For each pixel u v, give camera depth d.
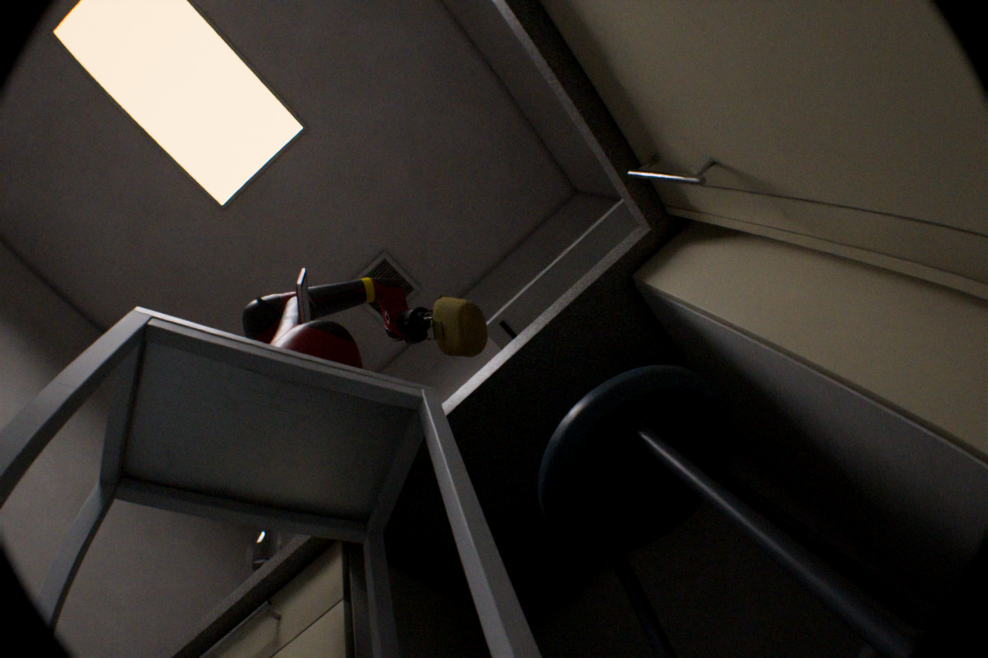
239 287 2.423
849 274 0.541
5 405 1.474
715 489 0.438
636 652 0.901
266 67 2.128
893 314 0.468
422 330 1.383
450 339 1.176
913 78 0.297
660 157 0.704
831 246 0.521
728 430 0.677
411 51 2.293
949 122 0.294
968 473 0.360
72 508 1.467
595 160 2.244
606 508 0.653
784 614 0.781
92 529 0.533
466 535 0.460
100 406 1.923
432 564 0.936
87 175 2.033
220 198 2.247
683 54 0.496
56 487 1.464
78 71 1.872
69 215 2.060
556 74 0.692
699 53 0.475
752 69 0.431
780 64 0.398
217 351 0.601
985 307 0.397
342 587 0.740
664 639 0.516
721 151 0.571
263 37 2.081
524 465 0.919
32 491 1.361
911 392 0.404
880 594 0.449
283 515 0.719
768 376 0.635
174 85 2.022
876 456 0.512
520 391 0.859
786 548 0.349
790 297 0.580
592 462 0.616
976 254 0.348
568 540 0.661
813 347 0.511
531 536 0.989
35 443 0.324
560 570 1.054
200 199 2.231
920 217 0.382
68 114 1.918
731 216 0.661
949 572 0.513
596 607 1.025
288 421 0.688
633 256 0.834
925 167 0.342
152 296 2.303
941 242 0.377
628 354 0.903
